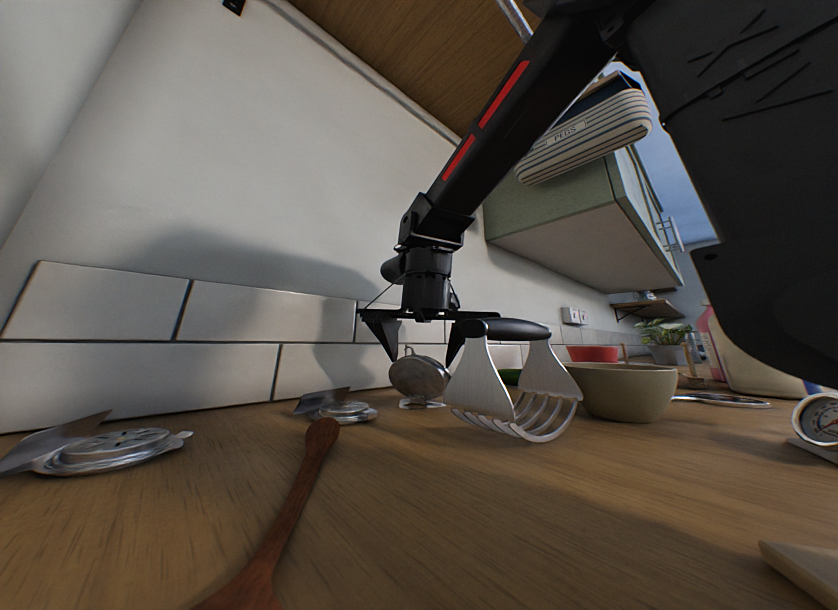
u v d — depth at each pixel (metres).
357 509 0.112
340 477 0.139
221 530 0.099
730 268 0.086
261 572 0.073
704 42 0.106
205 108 0.342
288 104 0.424
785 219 0.081
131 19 0.309
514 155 0.245
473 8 0.477
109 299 0.242
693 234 1.956
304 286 0.374
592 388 0.249
